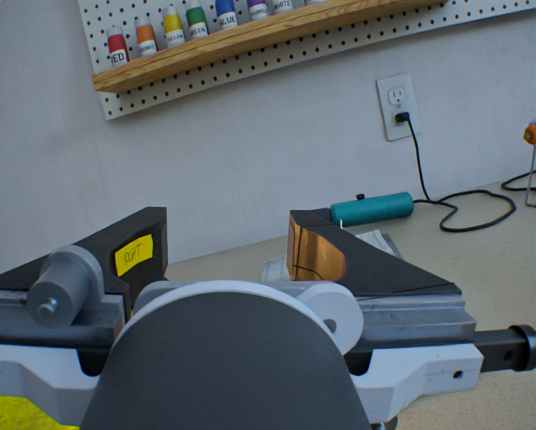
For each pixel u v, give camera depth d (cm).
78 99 83.2
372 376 9.3
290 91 80.7
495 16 75.3
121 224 15.7
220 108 82.1
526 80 77.3
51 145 85.4
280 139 82.6
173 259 88.8
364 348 10.5
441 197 80.2
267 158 83.5
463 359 10.0
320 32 74.6
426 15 72.8
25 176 87.1
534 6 71.0
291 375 5.9
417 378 9.8
